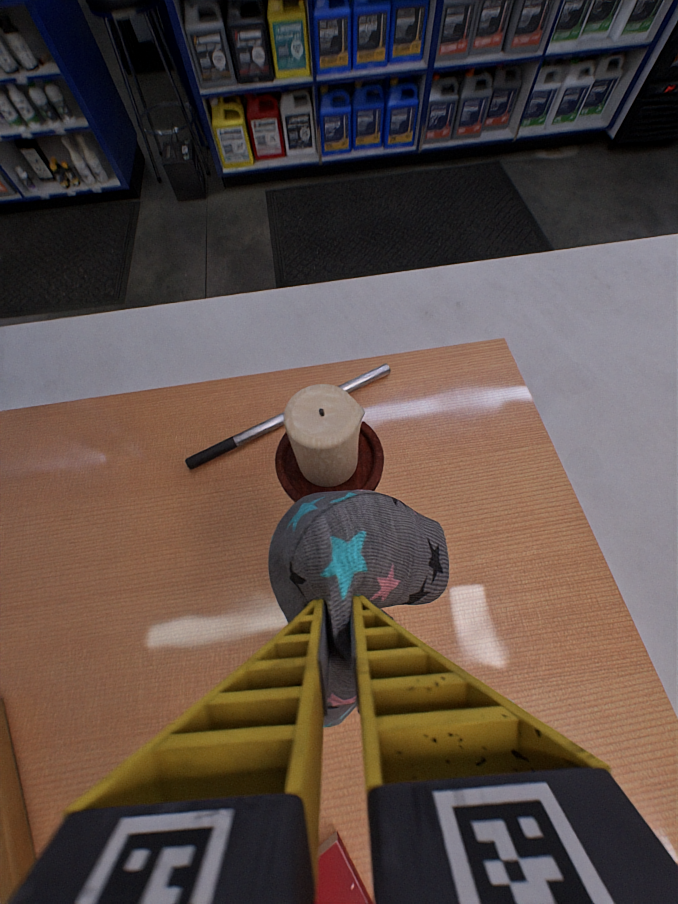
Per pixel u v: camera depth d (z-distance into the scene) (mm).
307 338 568
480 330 563
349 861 306
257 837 52
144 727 361
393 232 1982
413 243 1937
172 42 1972
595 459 467
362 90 1895
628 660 372
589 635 383
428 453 477
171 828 54
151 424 510
